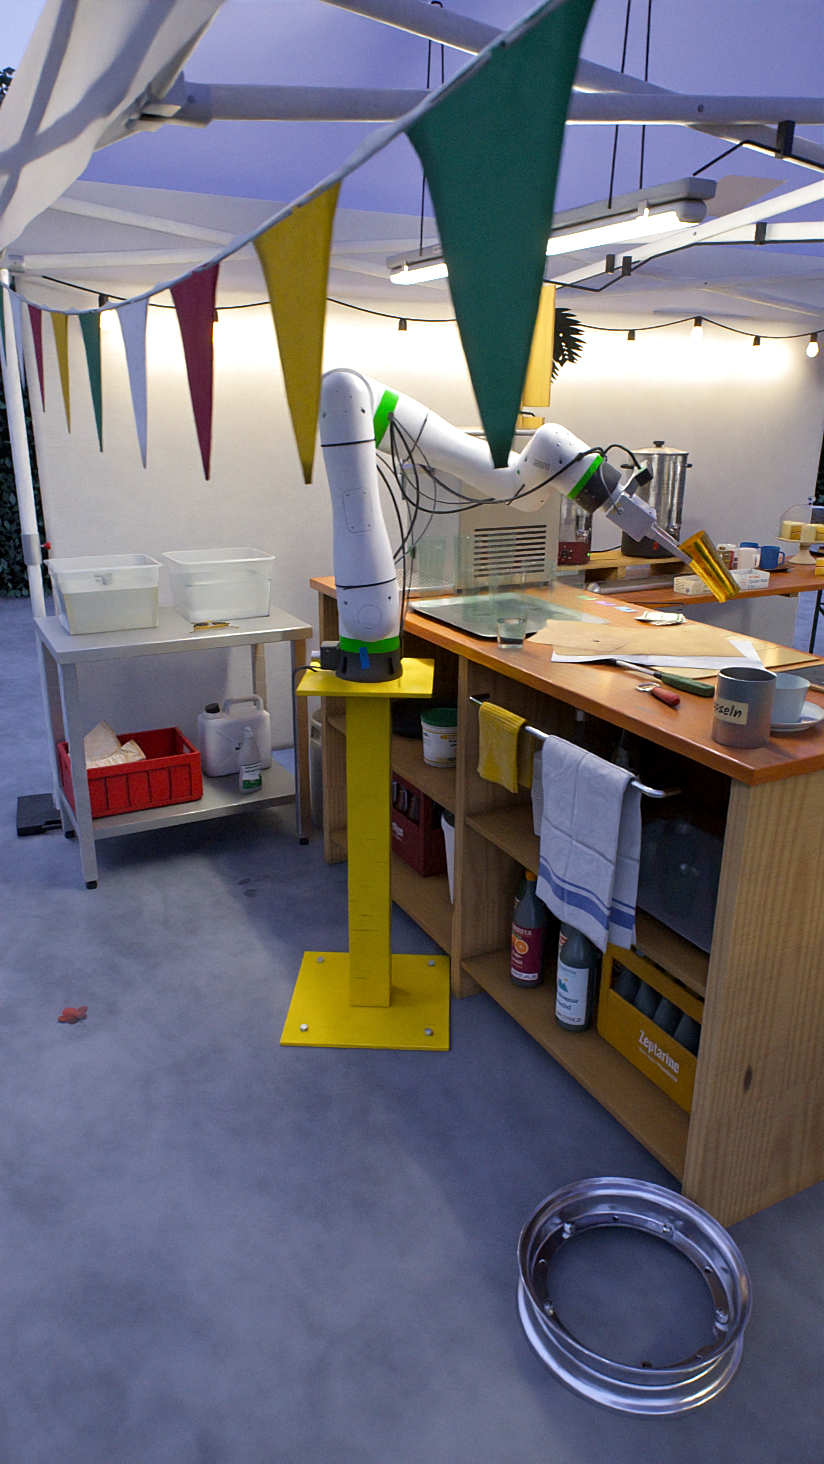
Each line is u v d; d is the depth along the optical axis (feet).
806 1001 5.706
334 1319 5.396
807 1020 5.768
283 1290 5.567
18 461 10.379
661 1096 6.561
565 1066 6.906
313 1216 6.068
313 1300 5.507
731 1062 5.538
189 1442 4.761
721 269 14.117
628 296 13.505
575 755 5.760
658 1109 6.441
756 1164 5.964
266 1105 7.010
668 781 8.240
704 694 5.936
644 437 14.371
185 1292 5.550
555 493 9.132
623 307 13.533
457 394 12.776
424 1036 7.717
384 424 6.561
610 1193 5.922
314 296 2.692
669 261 13.669
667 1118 6.361
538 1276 5.508
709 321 13.907
